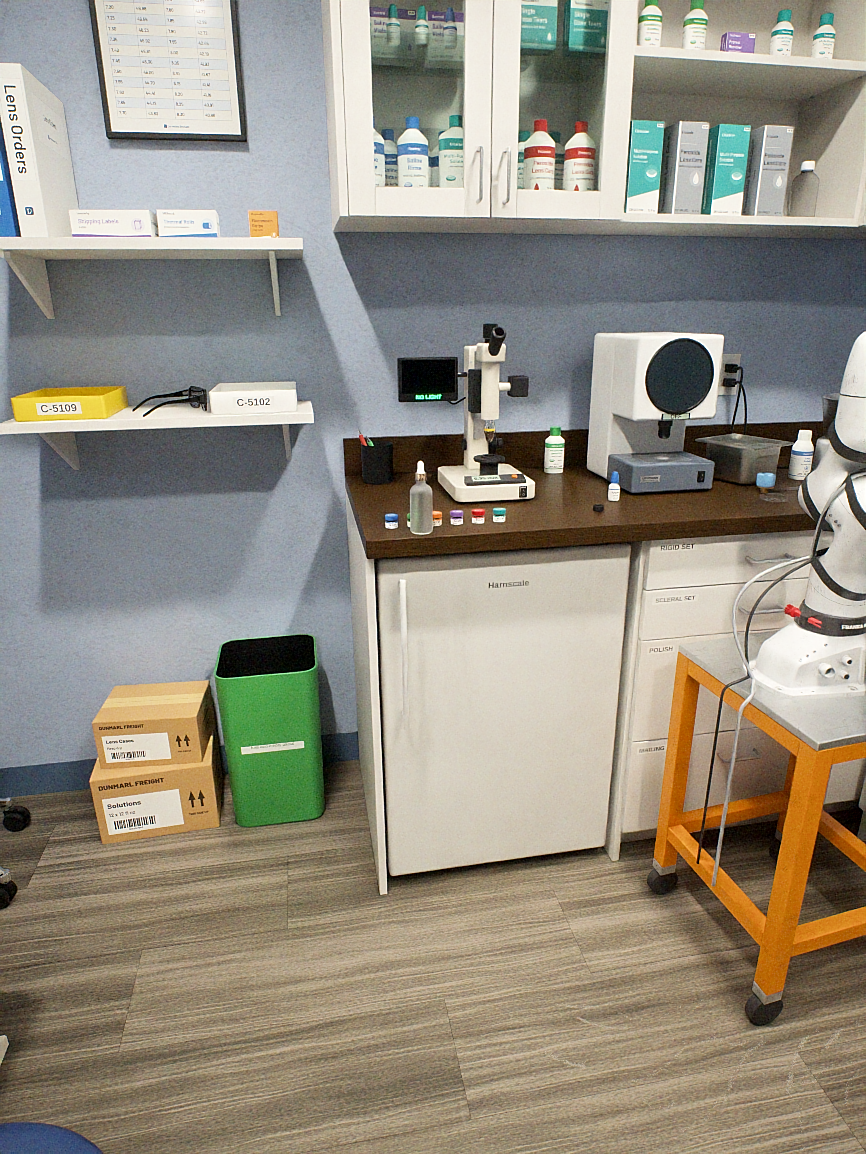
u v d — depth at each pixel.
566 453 2.043
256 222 1.587
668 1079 1.308
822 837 1.911
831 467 1.281
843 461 1.266
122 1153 1.196
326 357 1.859
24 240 1.410
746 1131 1.221
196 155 1.659
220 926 1.649
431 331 1.885
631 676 1.660
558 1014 1.434
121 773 1.870
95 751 2.103
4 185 1.380
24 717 2.030
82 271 1.695
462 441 1.811
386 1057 1.353
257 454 1.908
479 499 1.644
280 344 1.829
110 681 2.041
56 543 1.889
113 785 1.859
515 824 1.749
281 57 1.626
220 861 1.848
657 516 1.541
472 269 1.853
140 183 1.658
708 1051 1.357
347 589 2.080
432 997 1.473
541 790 1.729
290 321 1.815
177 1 1.547
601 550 1.546
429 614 1.522
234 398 1.615
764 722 1.299
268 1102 1.275
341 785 2.145
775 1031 1.393
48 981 1.512
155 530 1.925
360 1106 1.268
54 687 2.017
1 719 2.020
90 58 1.562
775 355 2.081
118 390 1.697
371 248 1.793
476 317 1.894
